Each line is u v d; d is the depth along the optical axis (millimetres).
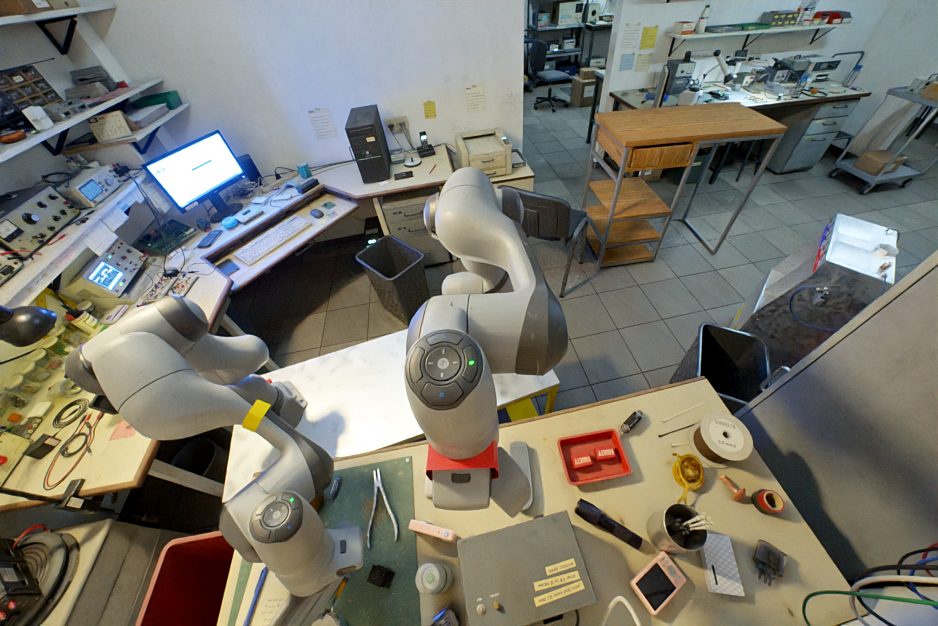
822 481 747
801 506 812
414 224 2318
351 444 1042
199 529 1506
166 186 1690
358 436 1058
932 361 521
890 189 2995
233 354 819
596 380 1899
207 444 1578
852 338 639
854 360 642
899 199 2875
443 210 506
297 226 1991
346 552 518
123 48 1730
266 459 1024
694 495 713
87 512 964
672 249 2612
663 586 596
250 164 2167
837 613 560
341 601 632
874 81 3071
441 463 344
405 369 283
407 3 1853
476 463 342
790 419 809
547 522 615
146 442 1045
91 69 1606
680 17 2662
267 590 643
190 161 1761
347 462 823
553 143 4122
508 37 2073
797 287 1406
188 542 774
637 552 654
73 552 949
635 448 794
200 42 1787
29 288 1079
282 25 1812
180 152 1709
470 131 2482
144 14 1652
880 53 2981
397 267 2350
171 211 2175
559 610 526
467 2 1901
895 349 570
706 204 3008
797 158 3133
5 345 1215
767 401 871
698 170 3170
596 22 5216
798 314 1466
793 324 1508
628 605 481
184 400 479
